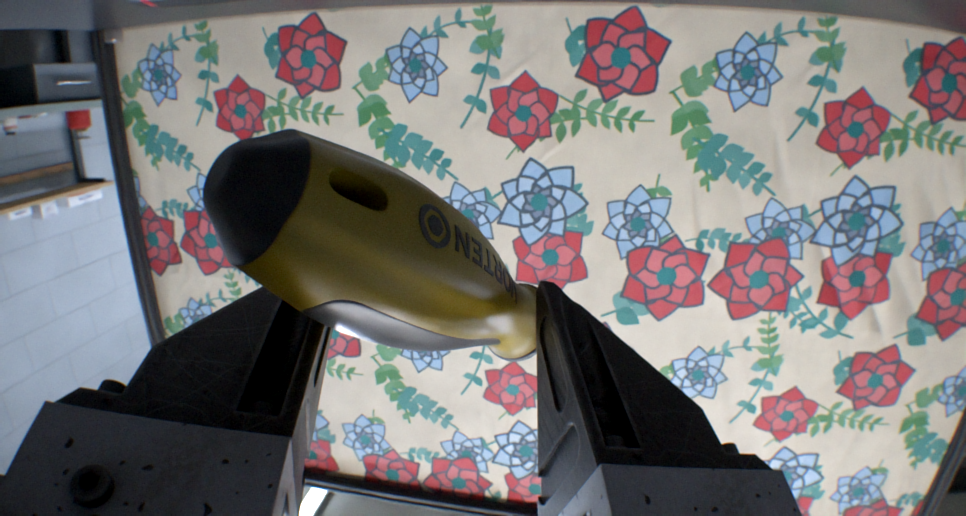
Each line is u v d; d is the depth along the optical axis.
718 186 0.560
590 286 0.628
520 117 0.577
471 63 0.567
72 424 0.072
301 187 0.080
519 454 0.734
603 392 0.115
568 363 0.114
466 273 0.107
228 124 0.648
